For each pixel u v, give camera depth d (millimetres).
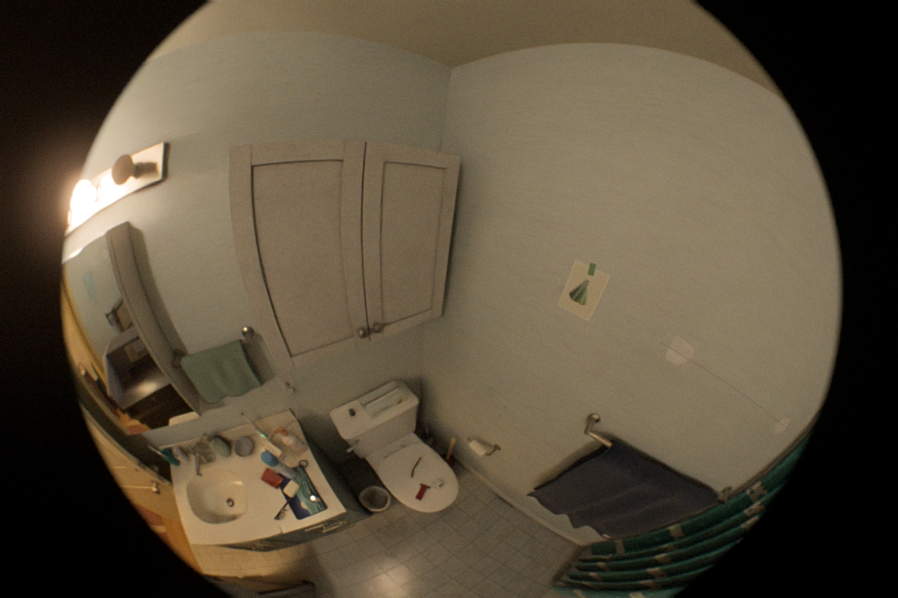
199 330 410
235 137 301
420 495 825
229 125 267
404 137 655
